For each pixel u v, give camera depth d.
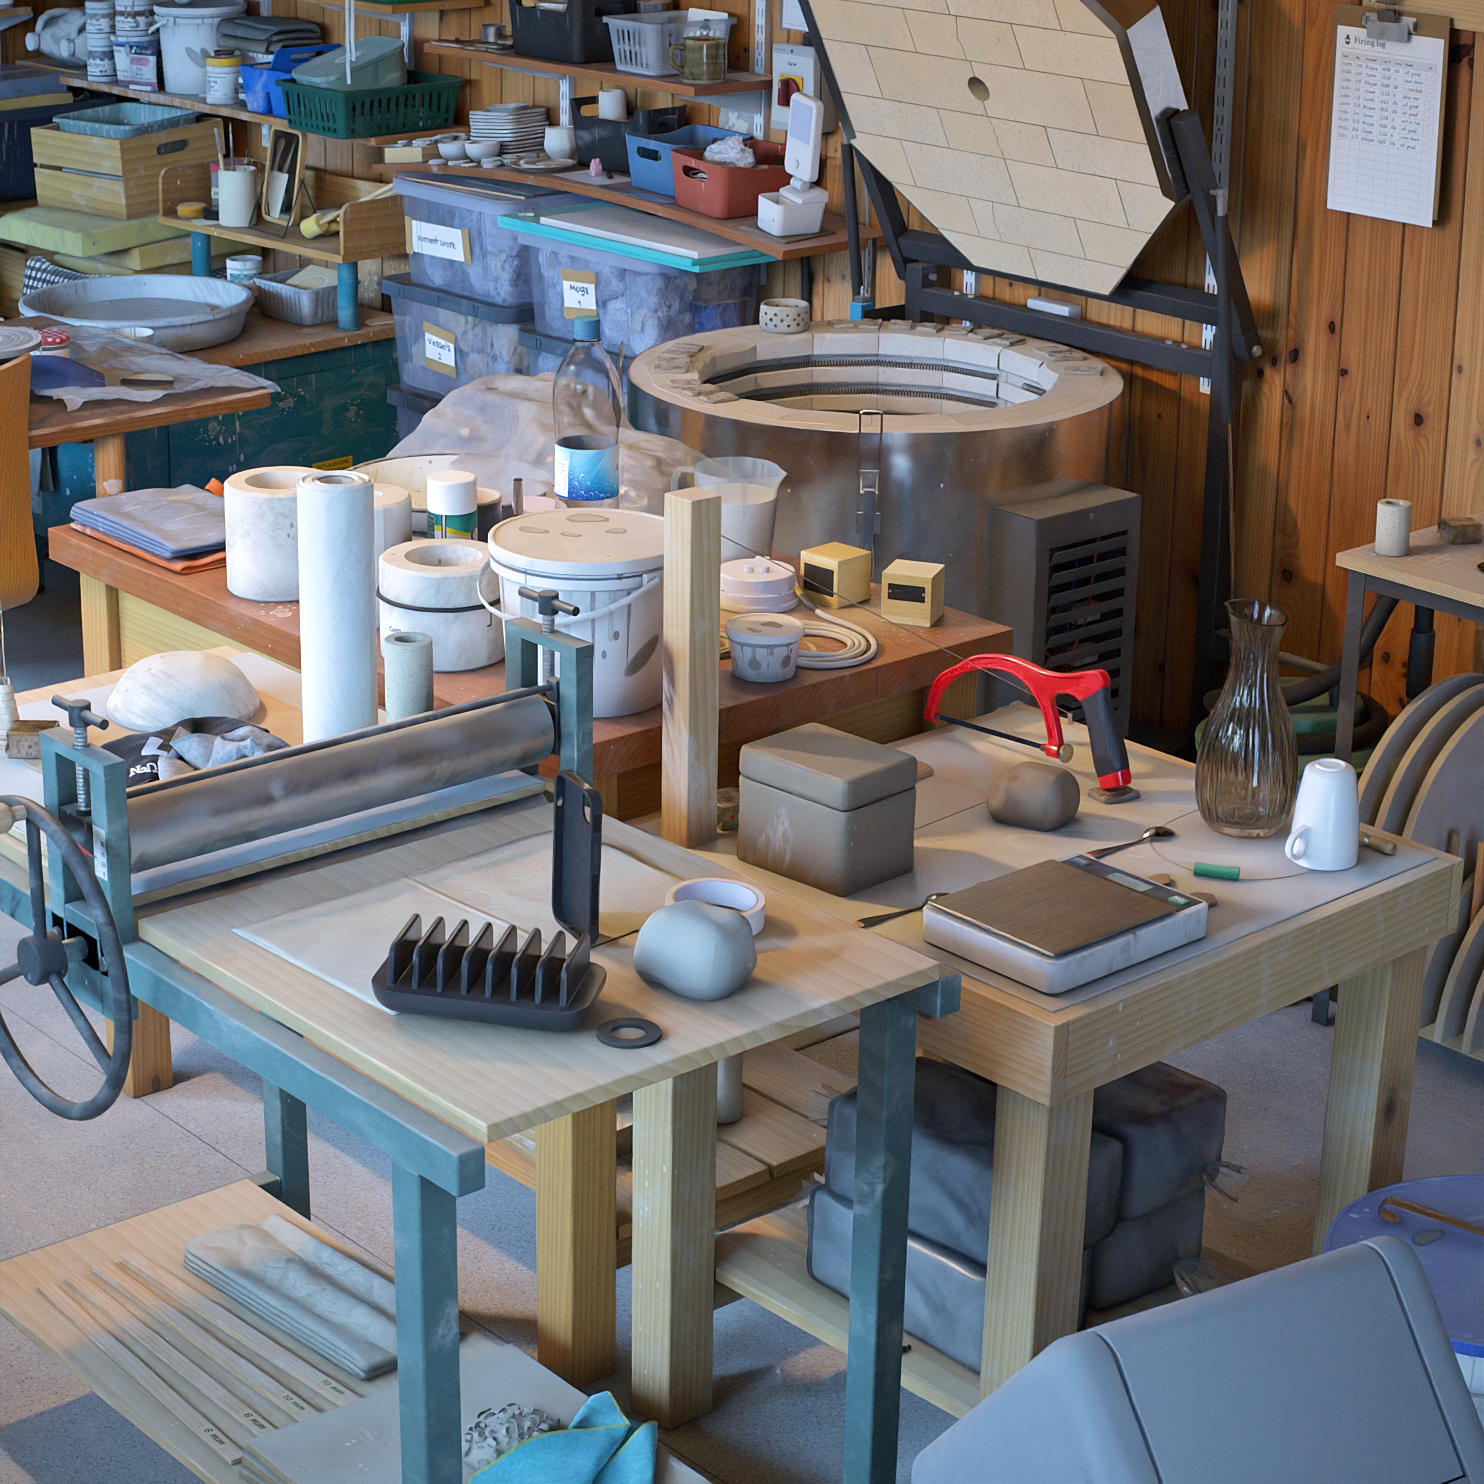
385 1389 3.340
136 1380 3.342
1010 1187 3.097
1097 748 3.549
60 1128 4.362
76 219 7.196
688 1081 3.515
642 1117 3.554
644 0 6.088
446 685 3.627
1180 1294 3.567
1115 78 4.857
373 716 3.275
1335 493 5.113
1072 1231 3.114
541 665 3.514
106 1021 4.469
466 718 3.158
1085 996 3.033
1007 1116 3.080
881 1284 2.986
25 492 5.140
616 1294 3.951
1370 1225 3.231
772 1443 3.619
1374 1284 2.325
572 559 3.462
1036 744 3.641
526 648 3.256
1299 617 5.226
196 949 2.841
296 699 3.474
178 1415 3.269
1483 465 4.870
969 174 5.294
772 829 3.318
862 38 5.270
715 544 3.309
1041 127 5.071
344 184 6.906
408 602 3.650
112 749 3.213
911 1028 2.919
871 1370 3.016
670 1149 3.526
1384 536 4.509
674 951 2.745
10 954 4.940
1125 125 4.912
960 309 5.578
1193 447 5.333
